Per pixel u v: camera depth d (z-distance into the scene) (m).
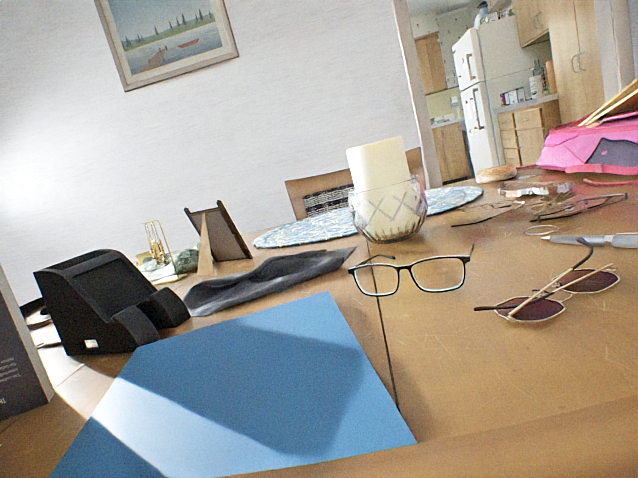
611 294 0.347
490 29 3.640
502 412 0.246
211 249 0.909
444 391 0.279
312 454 0.239
